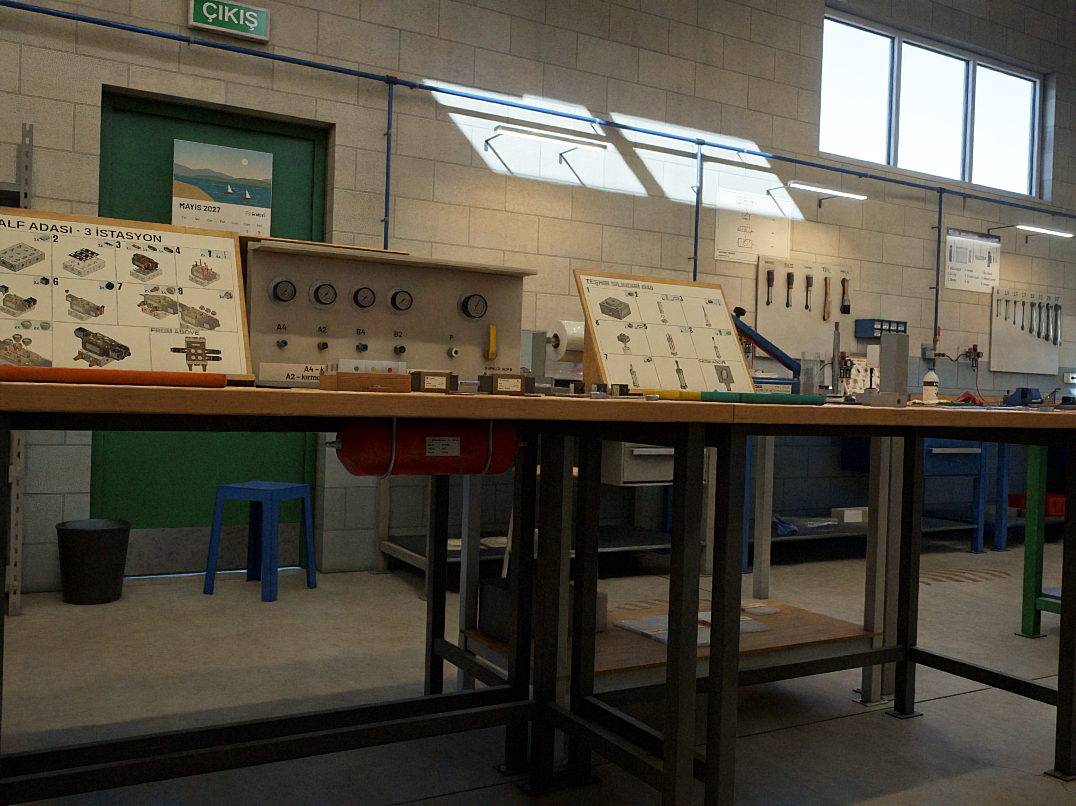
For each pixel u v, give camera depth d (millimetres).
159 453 4322
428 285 2029
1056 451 7076
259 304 1856
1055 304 7303
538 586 2174
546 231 5104
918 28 6519
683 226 5554
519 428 2116
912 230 6518
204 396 1275
